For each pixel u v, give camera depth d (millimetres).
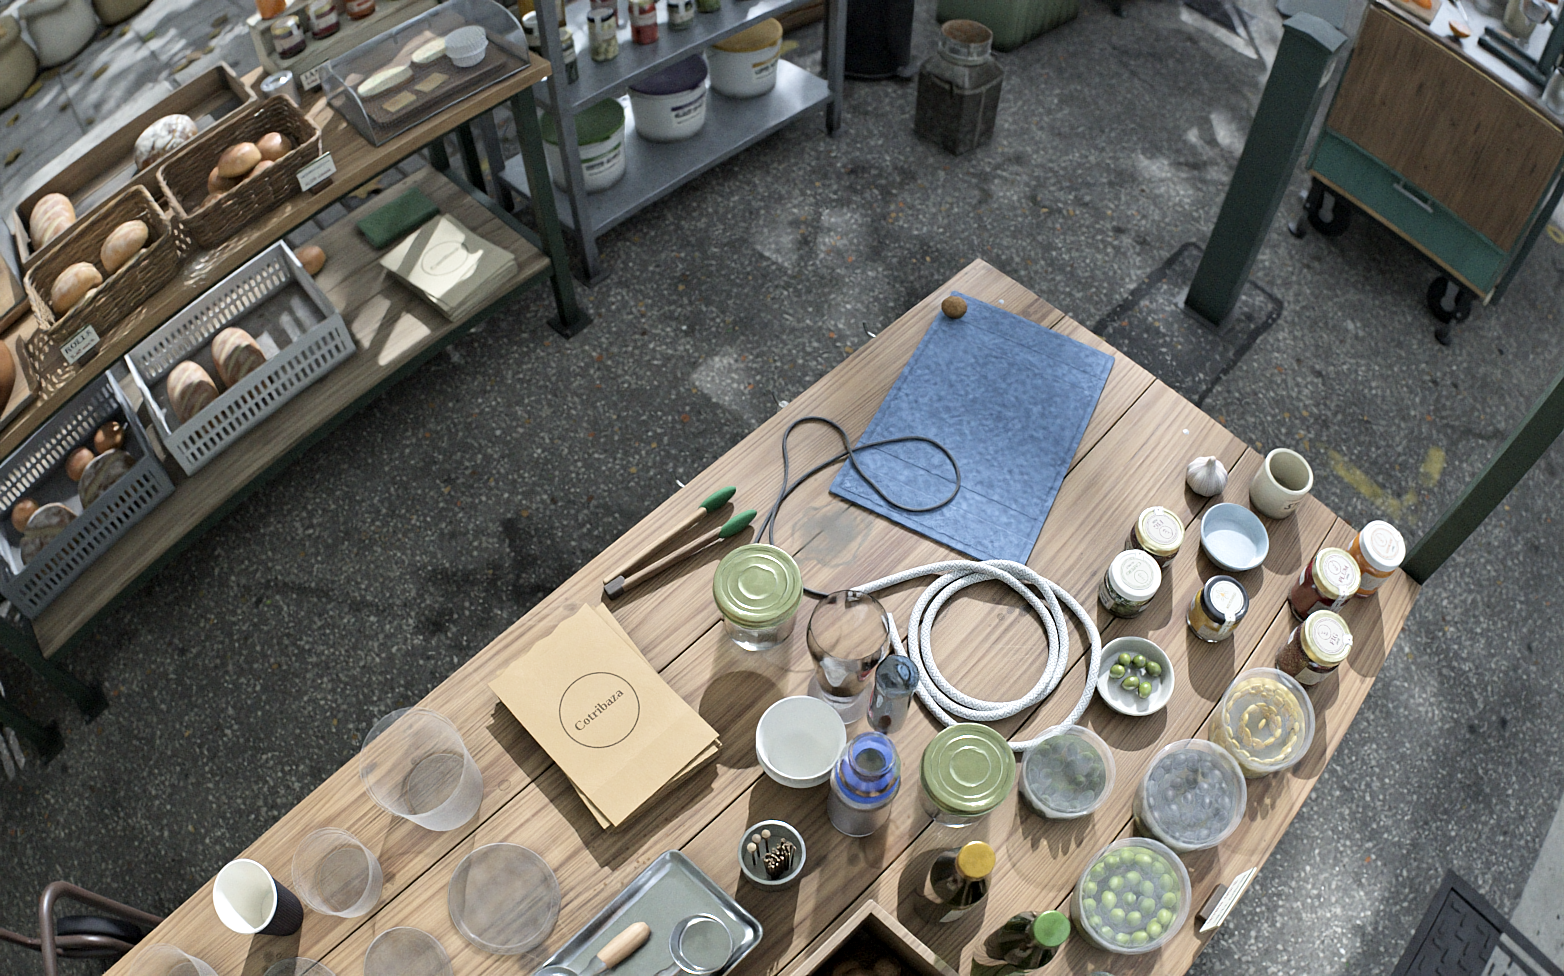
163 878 1621
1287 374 2404
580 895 889
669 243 2622
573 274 2558
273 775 1777
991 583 1086
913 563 1100
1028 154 2881
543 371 2369
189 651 1922
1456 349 2497
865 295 2515
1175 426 1213
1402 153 2183
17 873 1565
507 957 849
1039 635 1051
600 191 2503
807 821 938
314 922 851
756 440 1191
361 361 2056
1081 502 1147
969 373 1248
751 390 2337
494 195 2756
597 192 2501
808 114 2971
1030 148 2900
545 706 968
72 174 1610
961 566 1077
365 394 2038
